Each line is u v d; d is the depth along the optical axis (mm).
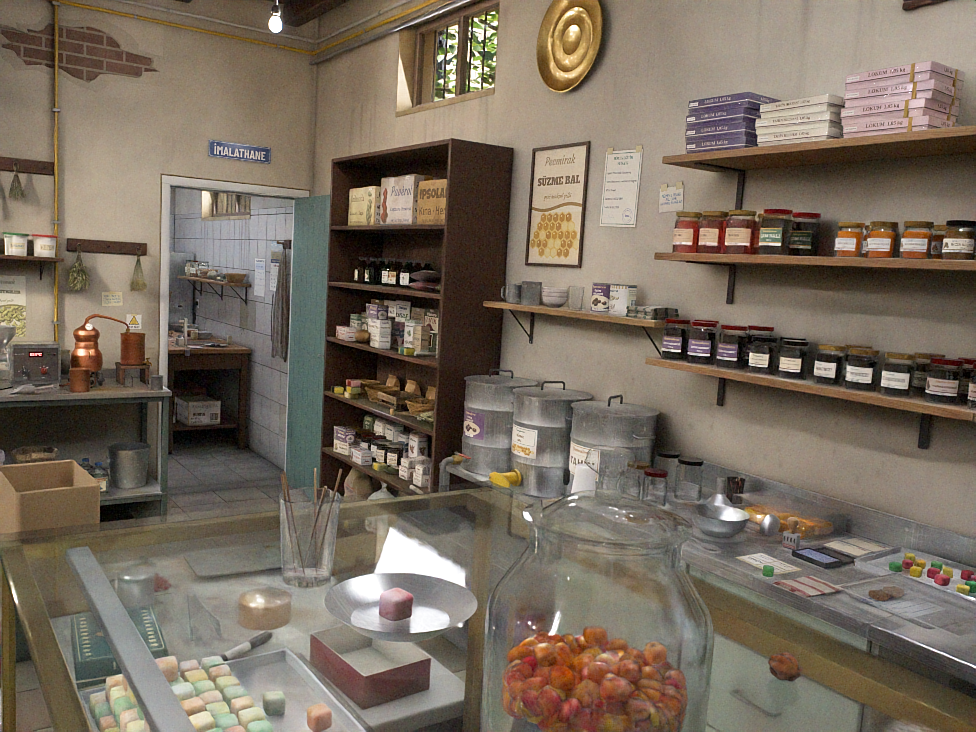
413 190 4258
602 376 3510
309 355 5699
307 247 5705
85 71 5067
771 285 2818
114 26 5122
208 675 1064
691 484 3075
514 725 568
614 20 3414
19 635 1021
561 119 3699
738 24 2910
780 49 2773
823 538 2507
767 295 2832
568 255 3671
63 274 5147
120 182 5257
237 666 1157
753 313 2880
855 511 2558
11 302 5010
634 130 3332
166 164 5394
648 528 2501
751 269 2883
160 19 5261
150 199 5368
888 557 2353
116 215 5269
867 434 2545
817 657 842
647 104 3272
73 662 1445
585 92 3566
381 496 4715
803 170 2710
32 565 1625
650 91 3257
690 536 2448
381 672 1404
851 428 2588
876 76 2268
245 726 951
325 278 5440
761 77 2836
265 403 6818
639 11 3298
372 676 1394
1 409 5056
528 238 3891
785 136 2505
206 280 7408
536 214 3851
